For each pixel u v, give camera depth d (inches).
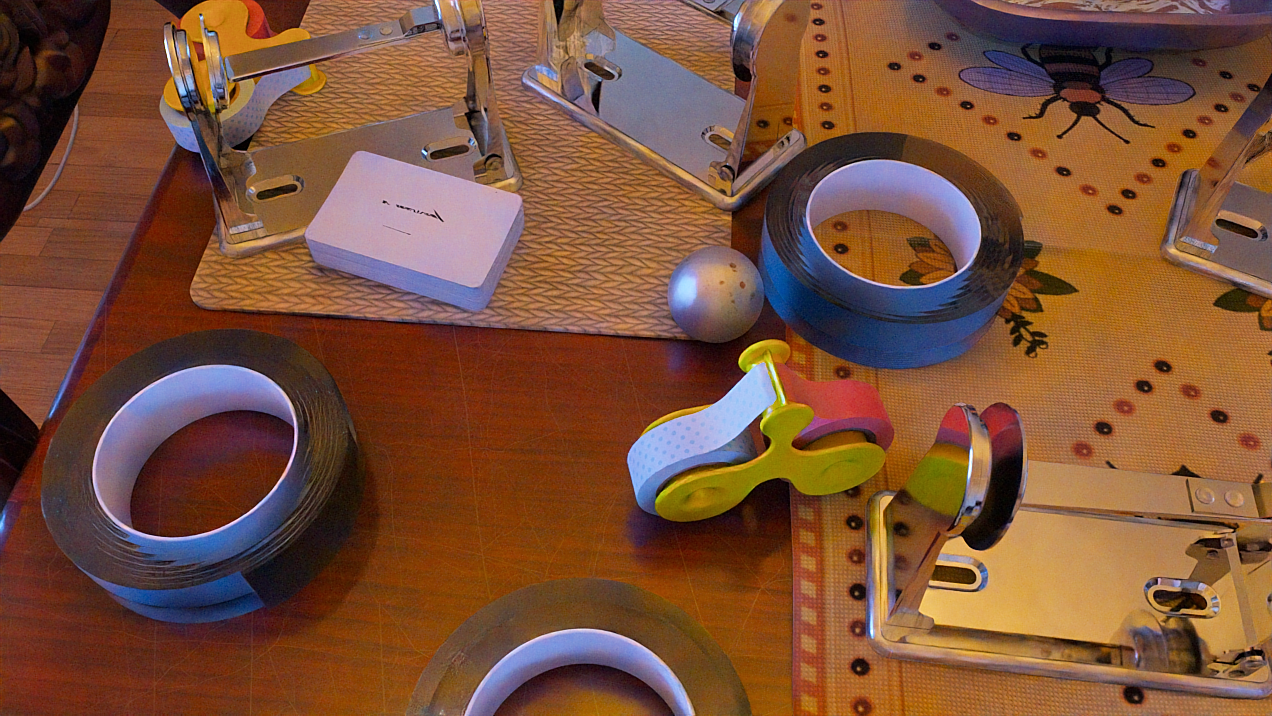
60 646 15.02
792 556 15.93
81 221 60.26
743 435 15.18
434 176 19.15
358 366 17.97
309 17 23.50
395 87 22.09
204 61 20.90
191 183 20.55
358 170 19.18
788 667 14.91
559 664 14.82
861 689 14.64
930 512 13.45
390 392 17.66
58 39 20.36
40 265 58.28
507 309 18.58
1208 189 18.69
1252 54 23.01
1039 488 12.85
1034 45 22.02
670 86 21.72
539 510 16.37
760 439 17.14
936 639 14.80
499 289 18.85
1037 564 15.48
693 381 17.82
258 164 20.35
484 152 20.56
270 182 20.12
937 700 14.58
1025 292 18.93
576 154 20.90
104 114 65.68
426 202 18.87
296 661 14.93
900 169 19.09
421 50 22.81
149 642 15.07
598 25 22.62
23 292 57.13
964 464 12.32
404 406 17.50
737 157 19.42
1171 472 16.74
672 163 20.40
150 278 19.12
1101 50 22.25
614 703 14.60
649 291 18.84
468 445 17.06
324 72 22.38
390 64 22.53
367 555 15.91
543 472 16.77
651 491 15.26
